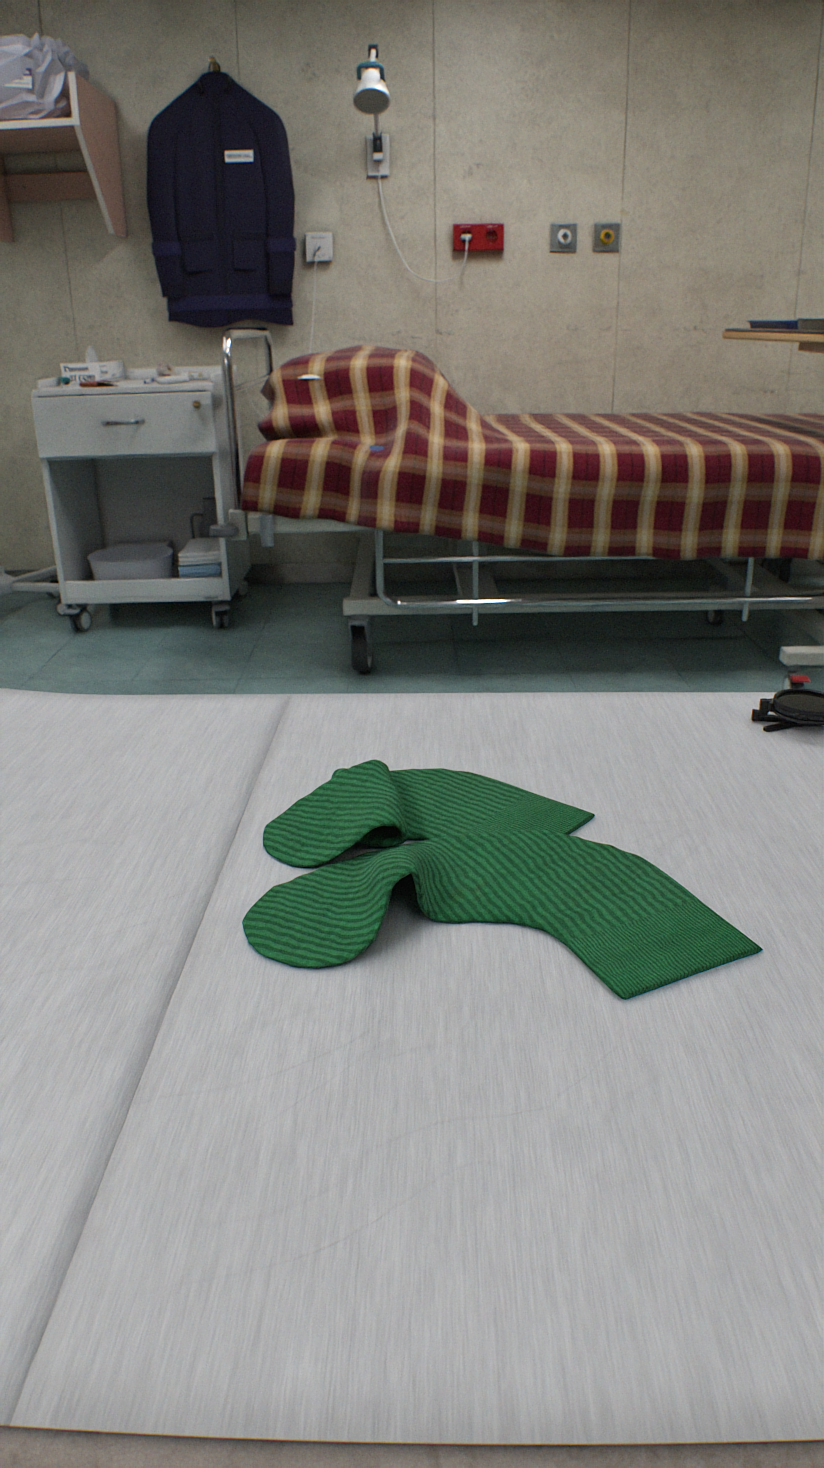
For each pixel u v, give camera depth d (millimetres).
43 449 2788
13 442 3344
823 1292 303
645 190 3052
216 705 798
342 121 2970
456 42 2885
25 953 483
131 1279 313
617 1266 315
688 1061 405
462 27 2869
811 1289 304
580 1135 369
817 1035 417
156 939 494
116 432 2772
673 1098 385
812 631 2581
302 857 560
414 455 2307
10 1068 406
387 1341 292
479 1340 292
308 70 2912
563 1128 372
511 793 632
